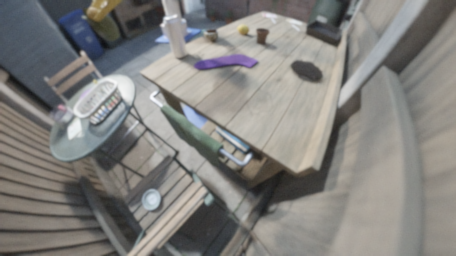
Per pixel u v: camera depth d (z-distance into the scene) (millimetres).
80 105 481
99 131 488
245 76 476
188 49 587
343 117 336
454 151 57
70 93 897
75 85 909
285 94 430
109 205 722
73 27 1520
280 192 557
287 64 530
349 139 274
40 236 218
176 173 650
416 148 96
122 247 480
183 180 633
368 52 285
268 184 701
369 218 93
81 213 470
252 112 387
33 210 253
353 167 211
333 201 209
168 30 432
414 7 106
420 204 66
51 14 1286
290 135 348
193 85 446
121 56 2185
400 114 122
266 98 418
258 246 369
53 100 782
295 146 330
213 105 399
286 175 630
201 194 331
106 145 1192
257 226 532
